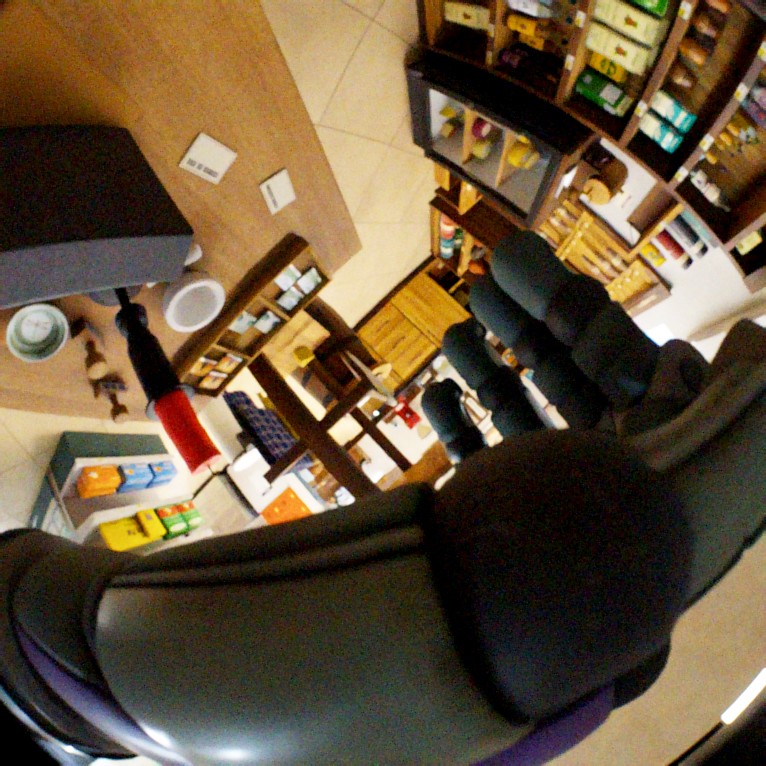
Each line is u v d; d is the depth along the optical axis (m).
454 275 3.978
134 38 0.127
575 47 0.634
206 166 0.315
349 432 9.154
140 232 0.114
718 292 1.097
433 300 3.362
